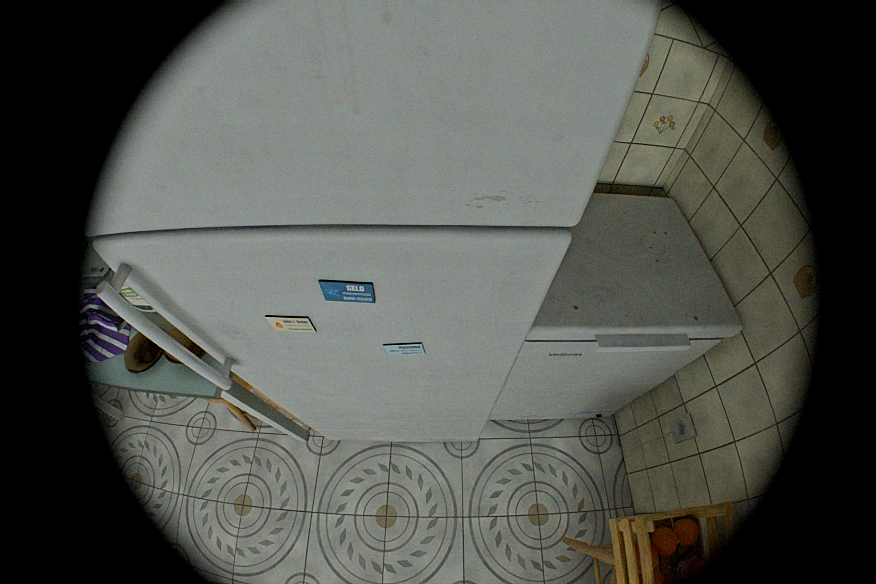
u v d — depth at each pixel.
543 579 1.090
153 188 0.288
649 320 0.736
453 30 0.196
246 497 1.219
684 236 0.902
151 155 0.257
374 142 0.264
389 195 0.309
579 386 1.044
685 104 0.850
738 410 0.763
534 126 0.252
